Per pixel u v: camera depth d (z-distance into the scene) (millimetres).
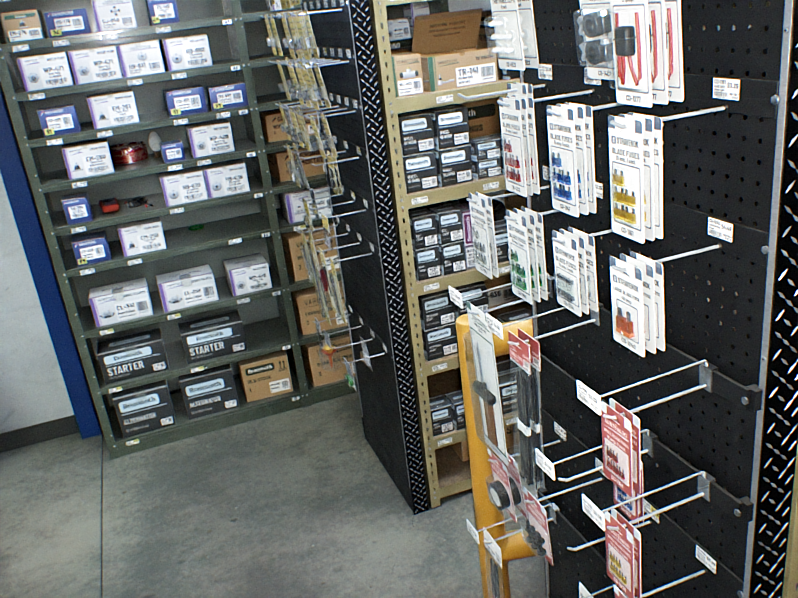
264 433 3579
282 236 3623
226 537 2892
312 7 2612
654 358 1191
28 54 3198
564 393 1506
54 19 2909
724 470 1089
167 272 3689
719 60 921
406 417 2742
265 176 3349
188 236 3474
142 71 3066
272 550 2793
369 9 2249
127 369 3437
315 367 3750
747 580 1089
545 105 1327
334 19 2416
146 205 3290
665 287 1124
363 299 2891
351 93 2424
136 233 3270
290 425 3621
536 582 2498
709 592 1191
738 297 983
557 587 1758
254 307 3899
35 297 3516
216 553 2812
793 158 862
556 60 1261
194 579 2693
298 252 3556
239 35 3130
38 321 3554
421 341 2668
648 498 1299
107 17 2969
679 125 1015
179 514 3060
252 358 3705
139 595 2646
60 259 3159
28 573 2818
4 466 3555
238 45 3141
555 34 1246
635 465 1018
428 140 2467
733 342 1012
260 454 3412
